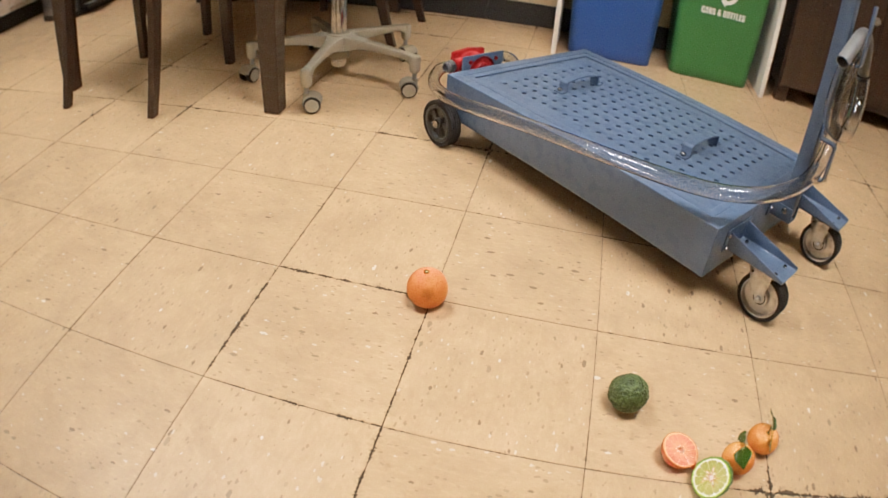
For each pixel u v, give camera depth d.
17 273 1.103
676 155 1.306
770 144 1.405
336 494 0.801
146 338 1.004
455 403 0.952
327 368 0.992
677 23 2.208
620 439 0.905
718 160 1.308
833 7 1.927
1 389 0.858
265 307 1.098
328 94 1.885
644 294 1.195
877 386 0.991
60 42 1.769
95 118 1.706
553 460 0.871
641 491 0.826
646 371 1.025
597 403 0.964
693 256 1.132
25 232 1.218
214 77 1.980
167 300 1.088
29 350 0.940
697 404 0.965
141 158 1.513
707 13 2.134
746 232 1.162
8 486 0.713
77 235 1.226
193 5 2.770
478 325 1.100
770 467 0.853
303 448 0.860
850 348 1.080
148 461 0.803
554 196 1.472
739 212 1.121
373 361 1.013
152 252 1.200
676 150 1.328
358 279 1.181
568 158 1.328
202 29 2.433
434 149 1.625
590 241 1.331
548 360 1.039
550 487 0.831
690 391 0.989
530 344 1.068
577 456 0.877
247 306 1.096
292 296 1.128
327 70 2.054
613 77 1.676
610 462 0.869
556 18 2.263
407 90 1.868
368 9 2.718
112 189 1.384
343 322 1.083
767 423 0.886
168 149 1.557
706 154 1.327
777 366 1.039
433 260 1.243
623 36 2.280
